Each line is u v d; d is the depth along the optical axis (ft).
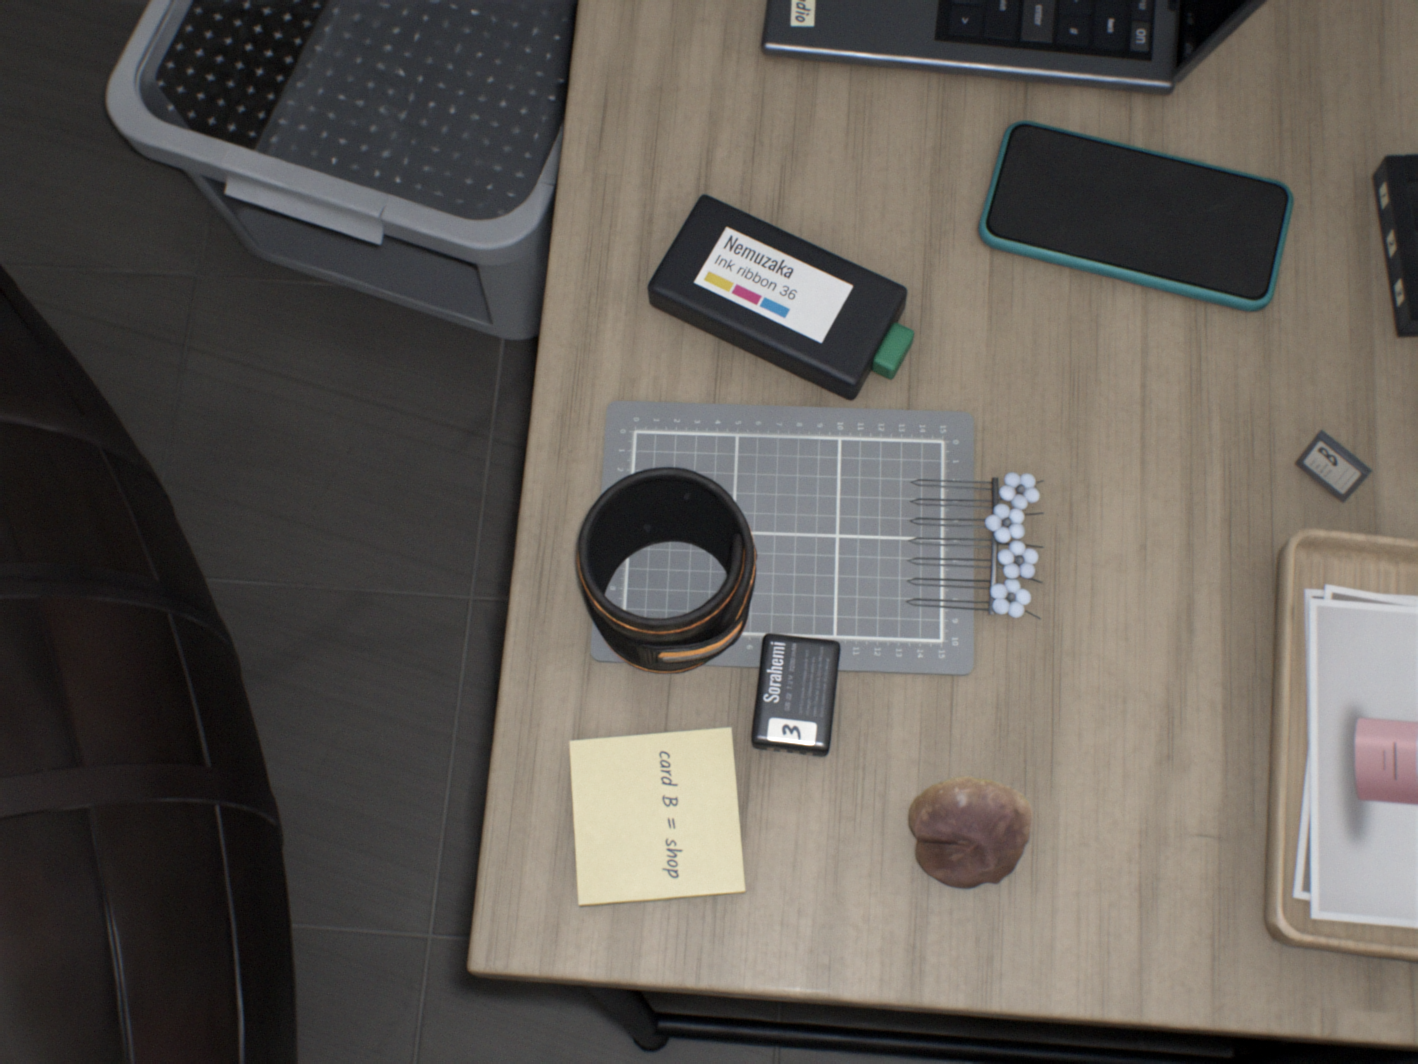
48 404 4.144
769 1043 4.688
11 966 3.444
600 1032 5.103
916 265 3.085
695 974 2.734
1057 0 3.188
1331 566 2.886
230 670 4.349
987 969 2.724
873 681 2.865
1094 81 3.145
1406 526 2.917
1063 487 2.954
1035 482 2.925
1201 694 2.843
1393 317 3.029
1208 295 3.022
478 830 5.287
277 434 5.690
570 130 3.185
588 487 2.979
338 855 5.277
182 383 5.753
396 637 5.475
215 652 4.275
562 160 3.169
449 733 5.379
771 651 2.807
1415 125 3.138
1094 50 3.155
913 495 2.949
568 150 3.173
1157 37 3.160
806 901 2.762
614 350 3.053
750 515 2.947
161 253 5.897
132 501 4.236
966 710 2.846
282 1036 4.074
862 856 2.781
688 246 3.024
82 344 5.805
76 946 3.540
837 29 3.184
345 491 5.624
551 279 3.097
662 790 2.795
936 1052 4.657
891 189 3.131
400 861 5.267
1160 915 2.740
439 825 5.296
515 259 4.990
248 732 4.314
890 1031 4.684
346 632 5.484
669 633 2.629
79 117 6.062
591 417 3.017
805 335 2.968
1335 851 2.739
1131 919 2.740
